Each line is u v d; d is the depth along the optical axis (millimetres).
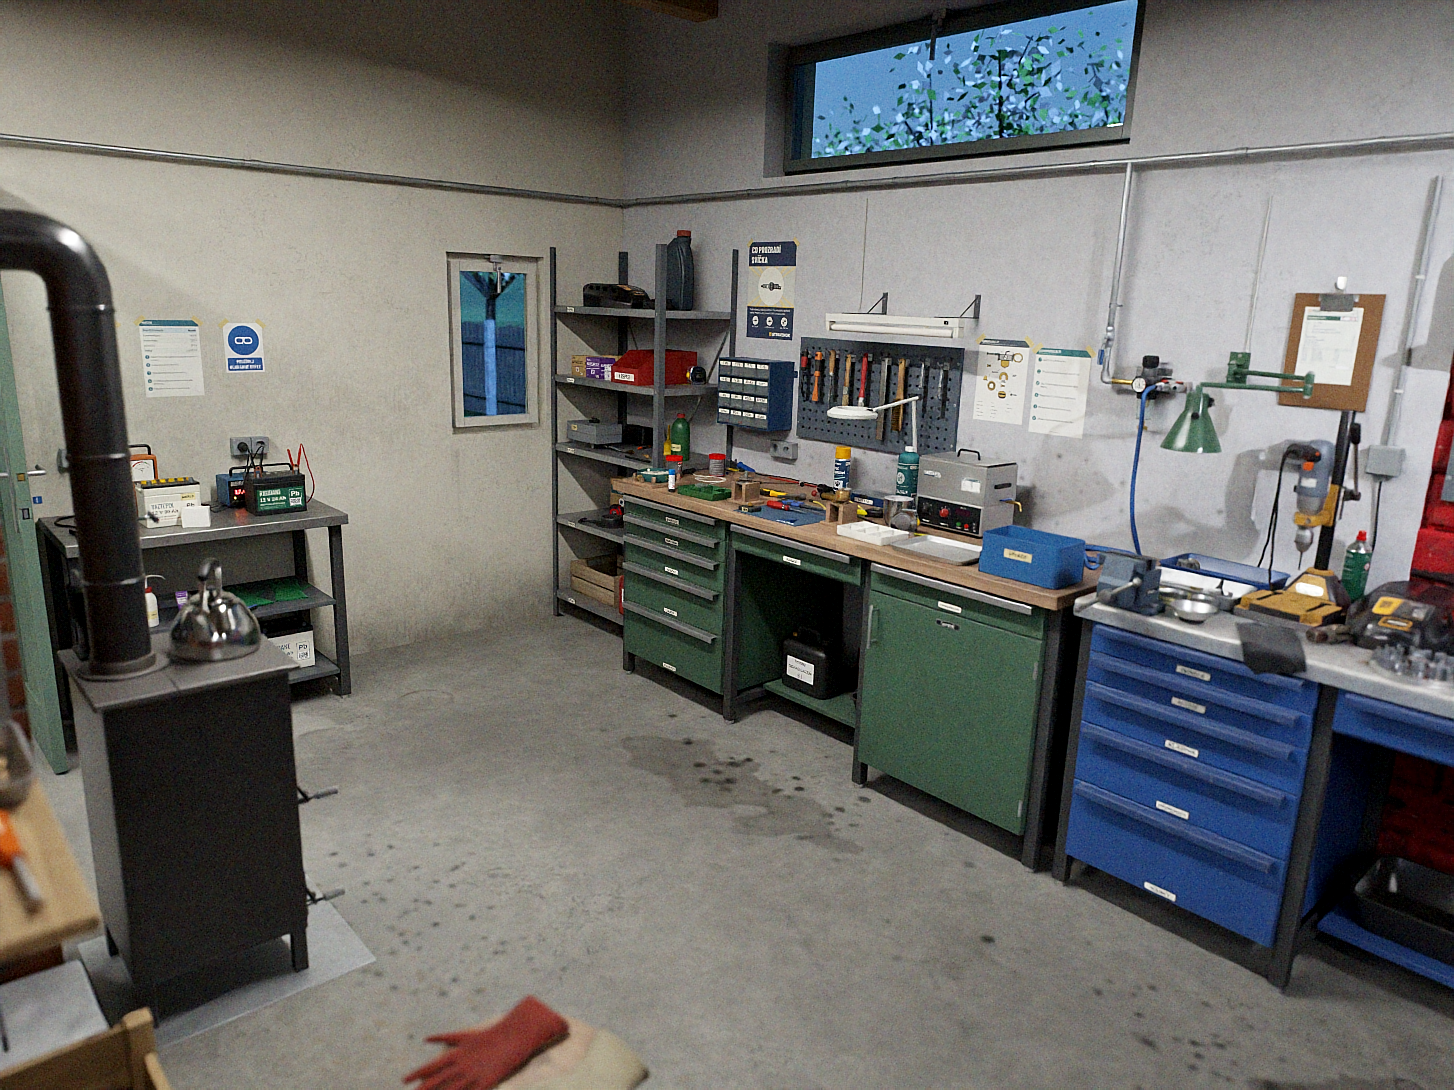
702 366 4917
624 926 2766
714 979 2563
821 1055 2317
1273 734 2476
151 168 3807
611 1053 1597
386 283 4483
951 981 2585
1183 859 2695
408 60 4353
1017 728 3020
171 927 2299
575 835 3222
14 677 1957
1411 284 2700
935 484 3583
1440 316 2662
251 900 2412
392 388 4597
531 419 5139
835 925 2801
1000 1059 2323
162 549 4095
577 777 3608
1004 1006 2499
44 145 3579
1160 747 2709
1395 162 2690
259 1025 2353
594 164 5057
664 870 3042
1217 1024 2461
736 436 4801
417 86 4401
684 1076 2241
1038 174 3461
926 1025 2425
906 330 3682
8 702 1906
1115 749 2800
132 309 3858
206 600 2380
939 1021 2440
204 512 3716
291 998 2445
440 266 4632
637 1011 2440
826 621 4426
